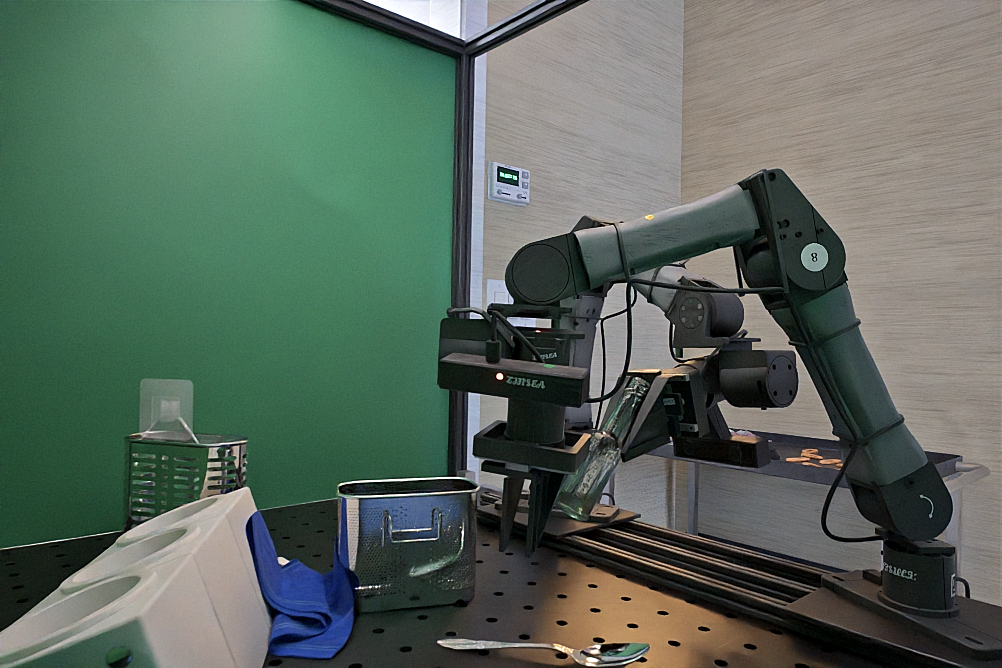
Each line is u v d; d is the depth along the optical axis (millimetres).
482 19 1612
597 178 1924
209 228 1055
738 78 2056
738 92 2055
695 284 786
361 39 1229
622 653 602
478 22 1604
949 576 634
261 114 1108
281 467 1136
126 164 978
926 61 1671
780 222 607
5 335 886
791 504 1908
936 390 1641
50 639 394
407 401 1302
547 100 1785
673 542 948
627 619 698
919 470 632
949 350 1622
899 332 1706
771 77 1976
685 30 2202
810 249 609
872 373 631
